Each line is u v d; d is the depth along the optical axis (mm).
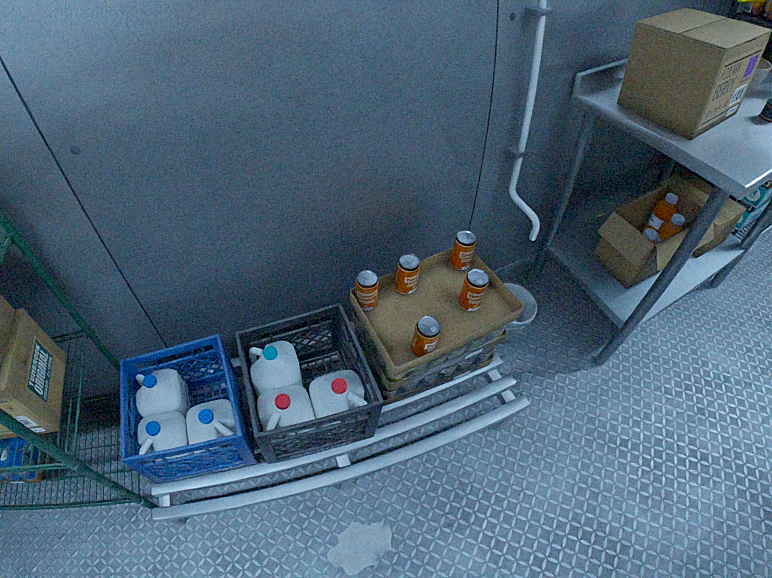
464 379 940
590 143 902
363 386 928
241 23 704
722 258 646
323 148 887
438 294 942
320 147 885
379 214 1026
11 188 901
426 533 803
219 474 1026
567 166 957
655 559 417
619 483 602
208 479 1024
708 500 413
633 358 805
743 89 393
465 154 914
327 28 712
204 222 1002
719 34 369
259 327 1081
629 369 792
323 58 752
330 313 1054
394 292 1010
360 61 756
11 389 786
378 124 852
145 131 838
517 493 755
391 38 723
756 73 376
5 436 915
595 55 715
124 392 1073
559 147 909
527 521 685
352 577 796
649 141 566
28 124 806
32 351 928
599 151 923
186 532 1068
